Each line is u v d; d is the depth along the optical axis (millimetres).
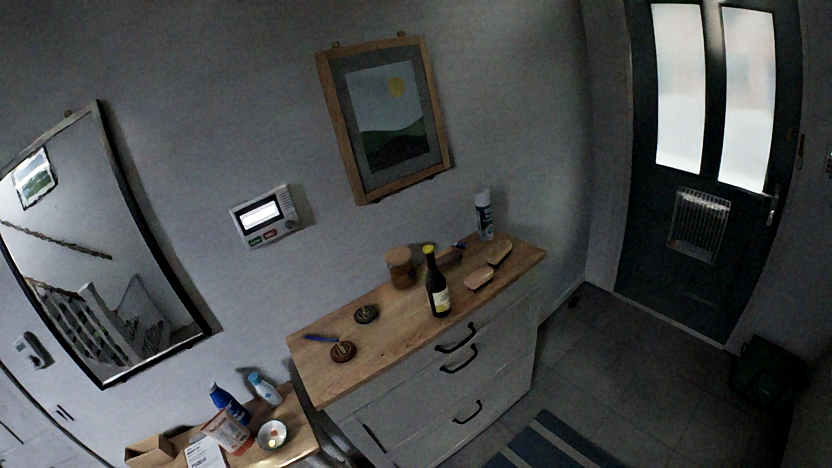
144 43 459
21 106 287
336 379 735
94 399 570
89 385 557
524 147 1269
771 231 789
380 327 876
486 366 1079
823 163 420
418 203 1053
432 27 857
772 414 638
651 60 1075
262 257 816
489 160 1174
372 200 923
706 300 1267
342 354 783
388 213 1000
